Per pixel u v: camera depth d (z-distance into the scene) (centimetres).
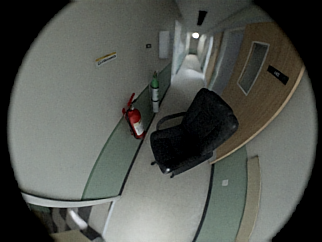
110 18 18.2
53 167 17.2
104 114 53.9
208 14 79.2
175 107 207.9
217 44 148.9
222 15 56.1
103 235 45.8
